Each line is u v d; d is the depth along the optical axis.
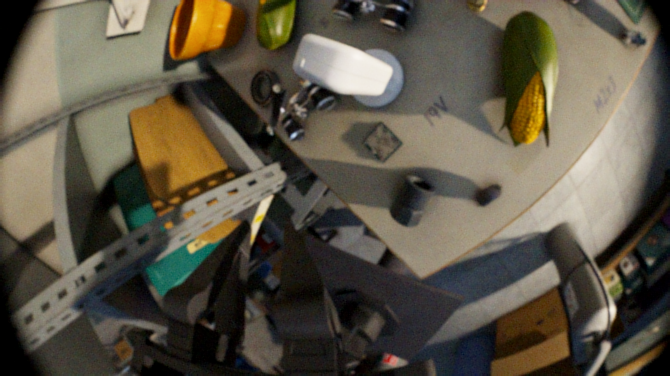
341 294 0.553
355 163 0.299
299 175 0.412
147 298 0.390
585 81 0.092
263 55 0.305
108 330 0.521
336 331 0.091
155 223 0.185
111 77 0.193
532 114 0.124
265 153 0.823
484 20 0.141
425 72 0.205
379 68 0.162
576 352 0.579
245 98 0.365
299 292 0.073
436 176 0.247
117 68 0.195
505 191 0.204
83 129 0.184
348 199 0.329
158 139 0.299
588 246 0.549
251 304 0.856
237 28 0.284
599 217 0.480
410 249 0.305
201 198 0.246
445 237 0.268
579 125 0.119
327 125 0.298
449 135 0.220
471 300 1.092
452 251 0.269
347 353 0.435
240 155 0.338
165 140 0.309
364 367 1.764
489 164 0.206
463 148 0.217
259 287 0.951
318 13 0.231
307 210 0.818
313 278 0.081
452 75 0.191
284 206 0.880
